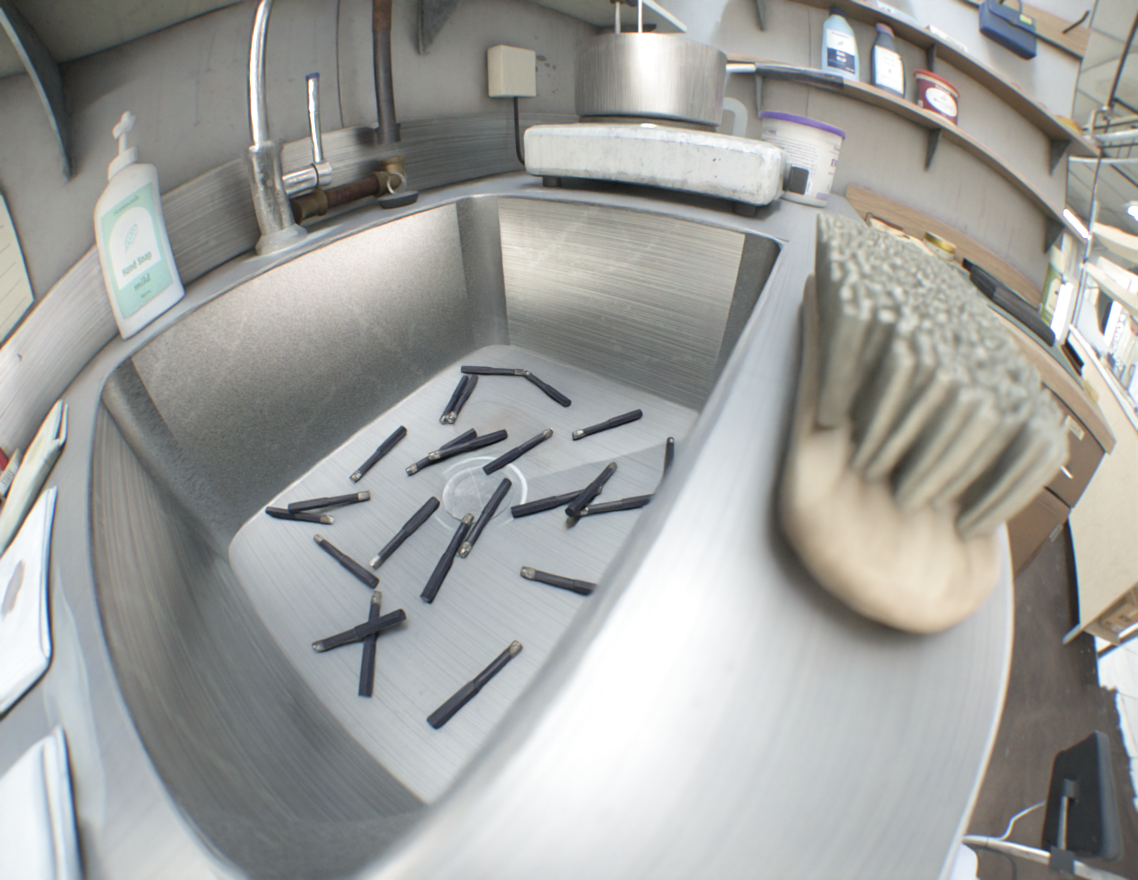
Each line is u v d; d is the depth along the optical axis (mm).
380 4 216
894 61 366
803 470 61
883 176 647
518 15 409
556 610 238
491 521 292
